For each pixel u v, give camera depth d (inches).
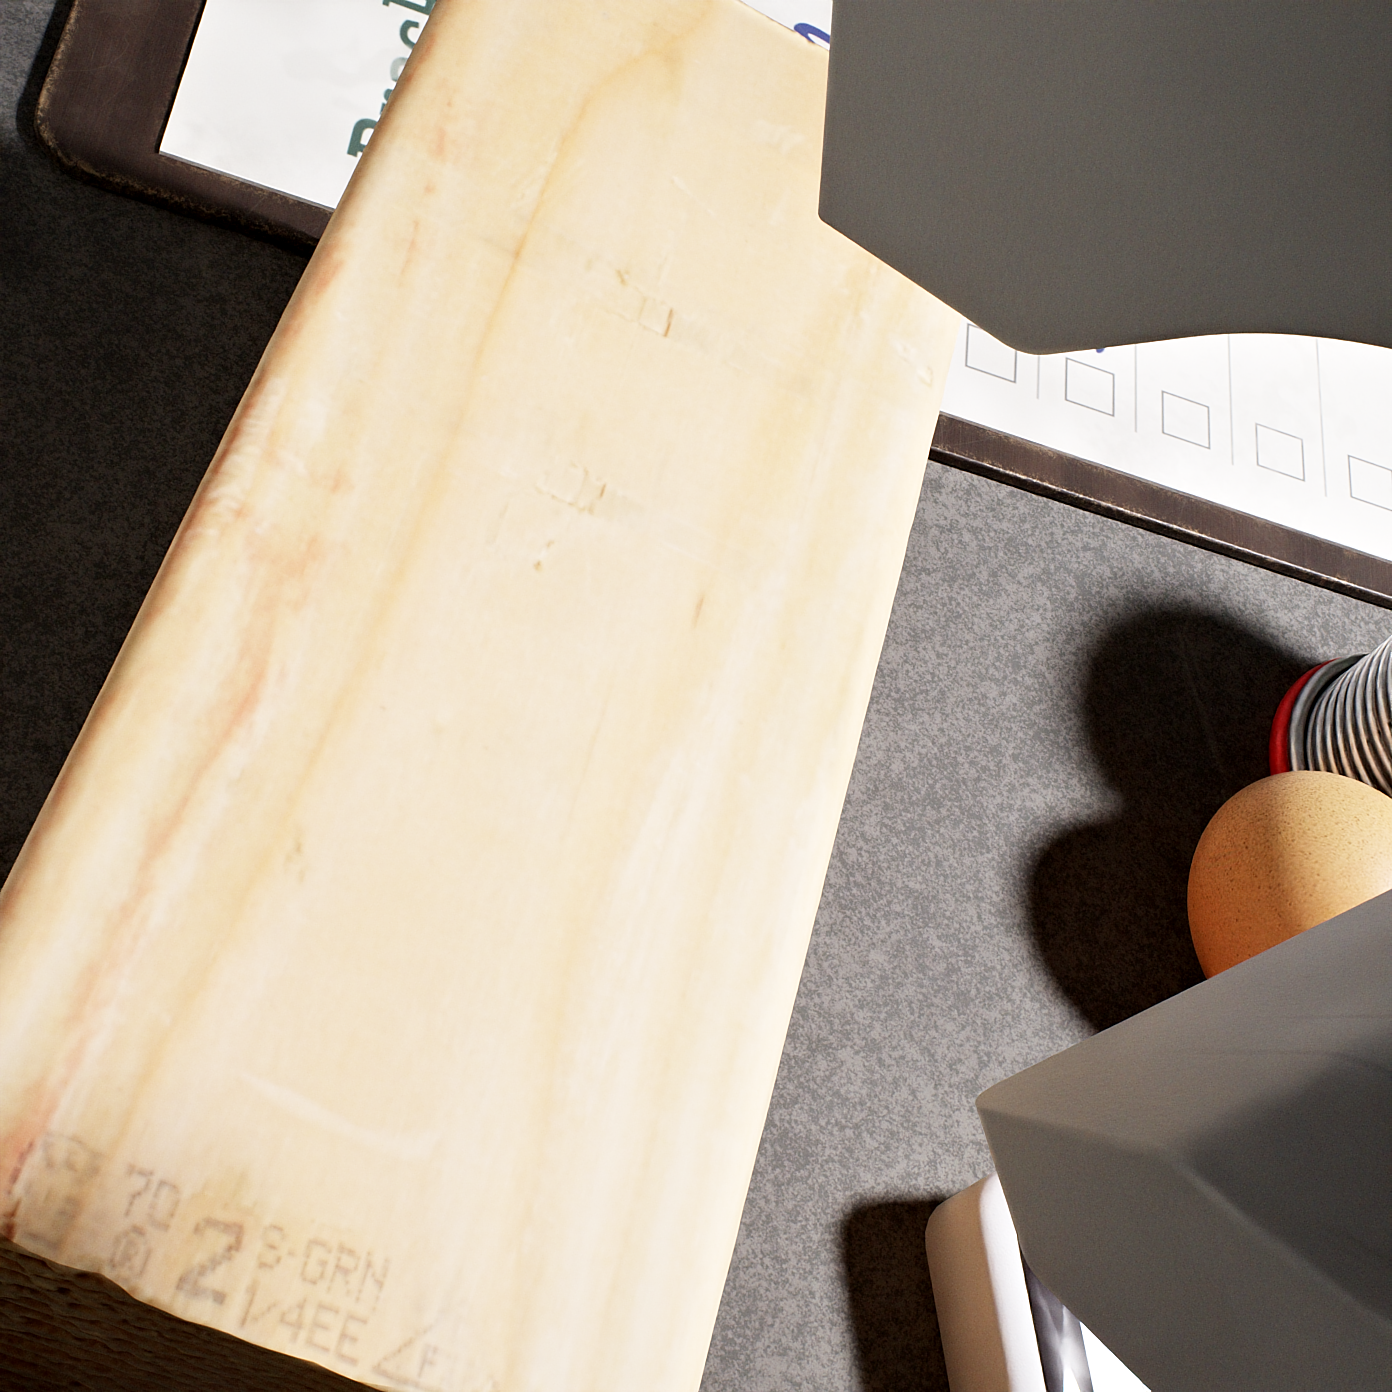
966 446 16.33
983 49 4.34
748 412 11.17
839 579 10.93
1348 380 18.17
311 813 9.20
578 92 11.68
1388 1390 4.19
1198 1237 4.71
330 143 15.41
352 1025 8.88
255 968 8.81
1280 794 14.11
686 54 12.14
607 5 12.06
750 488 10.96
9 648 12.96
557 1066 9.16
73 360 14.05
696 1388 8.89
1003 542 16.21
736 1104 9.42
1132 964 14.84
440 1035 9.01
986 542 16.14
